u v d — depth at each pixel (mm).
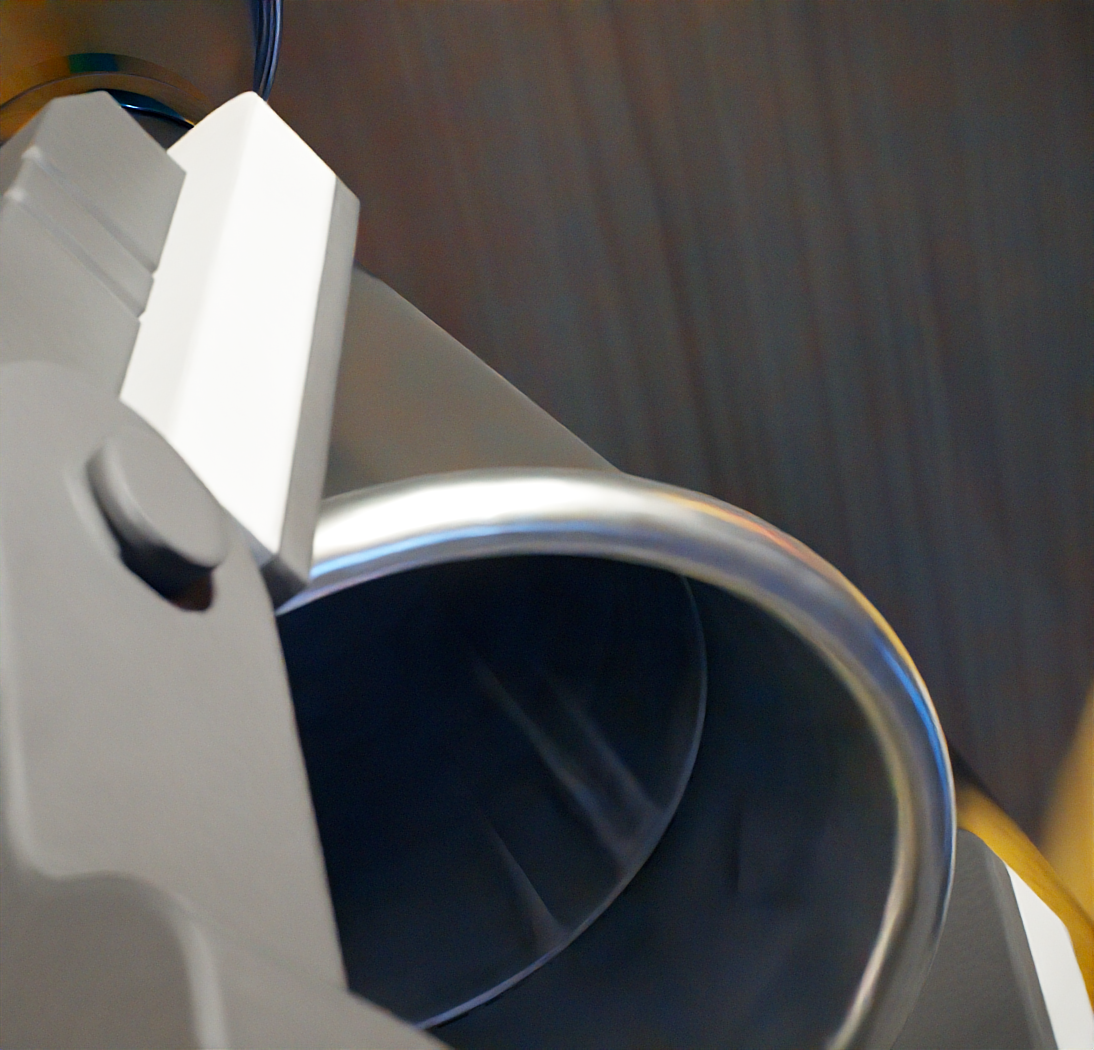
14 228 94
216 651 74
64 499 73
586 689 135
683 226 232
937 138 235
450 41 217
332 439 108
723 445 245
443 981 132
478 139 222
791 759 118
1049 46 233
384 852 139
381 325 124
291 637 152
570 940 130
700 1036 122
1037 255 244
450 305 230
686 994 124
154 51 173
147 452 75
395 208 224
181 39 177
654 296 235
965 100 233
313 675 150
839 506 253
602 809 132
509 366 235
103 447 74
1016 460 256
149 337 95
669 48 223
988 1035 118
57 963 57
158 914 55
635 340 237
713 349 240
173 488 75
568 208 228
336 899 137
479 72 219
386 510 95
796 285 239
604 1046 126
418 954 134
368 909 137
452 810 139
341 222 110
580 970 129
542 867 133
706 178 230
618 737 132
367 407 111
